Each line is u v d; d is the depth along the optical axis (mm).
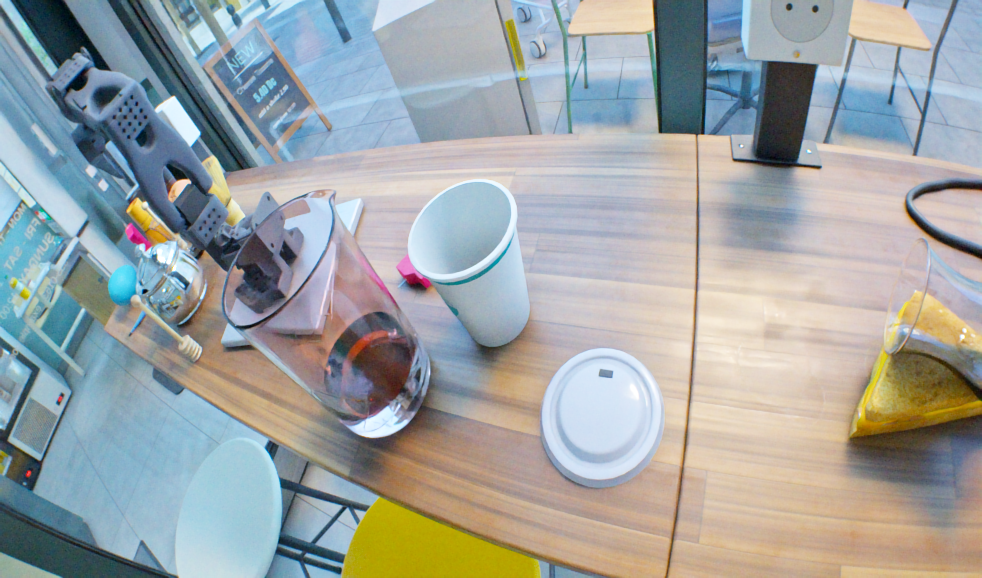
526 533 250
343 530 1293
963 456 159
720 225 317
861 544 171
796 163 318
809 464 207
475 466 285
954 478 157
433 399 325
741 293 281
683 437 247
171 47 692
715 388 255
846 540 176
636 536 227
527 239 379
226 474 730
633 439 250
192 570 633
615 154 401
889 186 272
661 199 352
